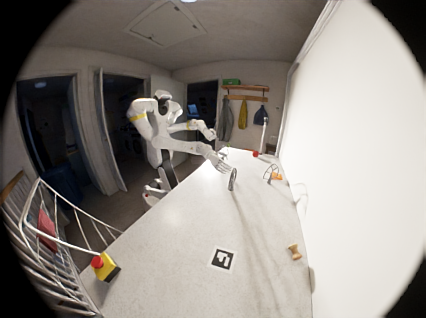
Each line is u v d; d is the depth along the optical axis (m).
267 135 1.952
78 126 0.789
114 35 0.456
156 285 0.186
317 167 0.389
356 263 0.086
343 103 0.217
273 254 0.300
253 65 1.473
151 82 1.354
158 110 0.684
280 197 0.598
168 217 0.436
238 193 0.631
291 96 0.869
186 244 0.334
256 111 1.841
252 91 1.704
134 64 1.162
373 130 0.116
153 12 0.364
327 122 0.327
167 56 1.295
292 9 0.296
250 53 1.240
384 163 0.089
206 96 4.569
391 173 0.071
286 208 0.513
